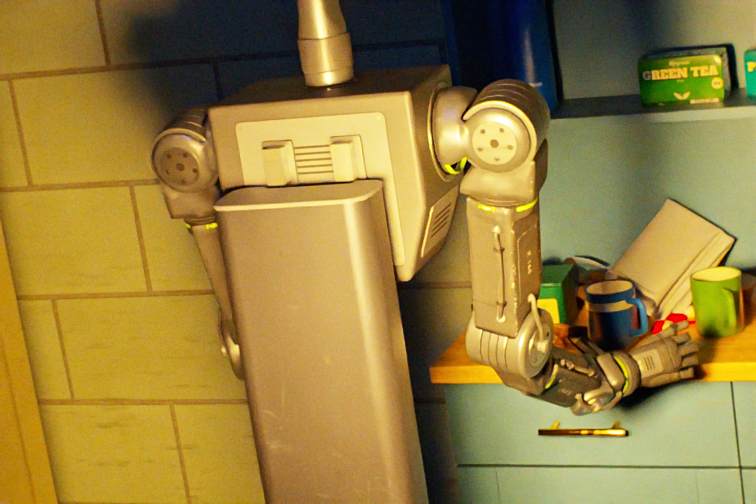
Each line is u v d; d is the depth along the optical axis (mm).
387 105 2313
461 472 3216
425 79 2363
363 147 2337
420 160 2326
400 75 2411
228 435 3850
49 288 3904
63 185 3823
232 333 2633
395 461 2326
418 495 2363
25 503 3947
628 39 3299
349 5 3484
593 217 3416
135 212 3780
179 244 3761
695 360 2888
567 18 3327
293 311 2306
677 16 3256
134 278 3823
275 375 2339
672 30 3266
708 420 3028
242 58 3597
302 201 2261
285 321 2313
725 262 3352
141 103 3701
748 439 3013
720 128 3285
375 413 2310
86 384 3939
